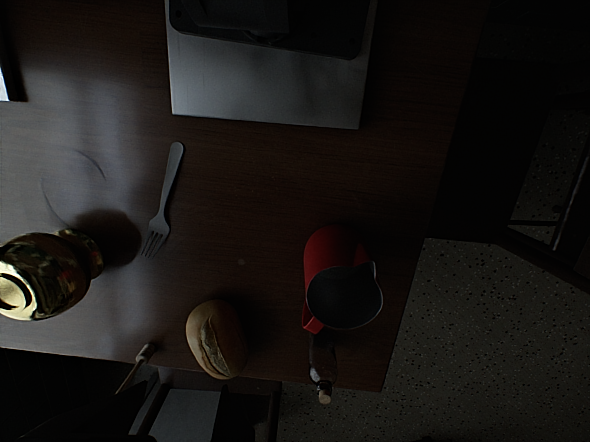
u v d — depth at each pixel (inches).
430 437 60.46
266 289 15.88
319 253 11.84
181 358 17.94
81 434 4.91
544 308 48.83
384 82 12.07
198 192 14.15
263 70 11.70
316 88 11.83
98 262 15.48
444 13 11.14
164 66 12.29
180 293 16.26
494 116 22.63
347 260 10.87
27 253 12.11
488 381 54.92
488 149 23.50
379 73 11.96
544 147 40.05
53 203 14.76
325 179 13.61
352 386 18.01
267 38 11.12
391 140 12.85
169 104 12.81
